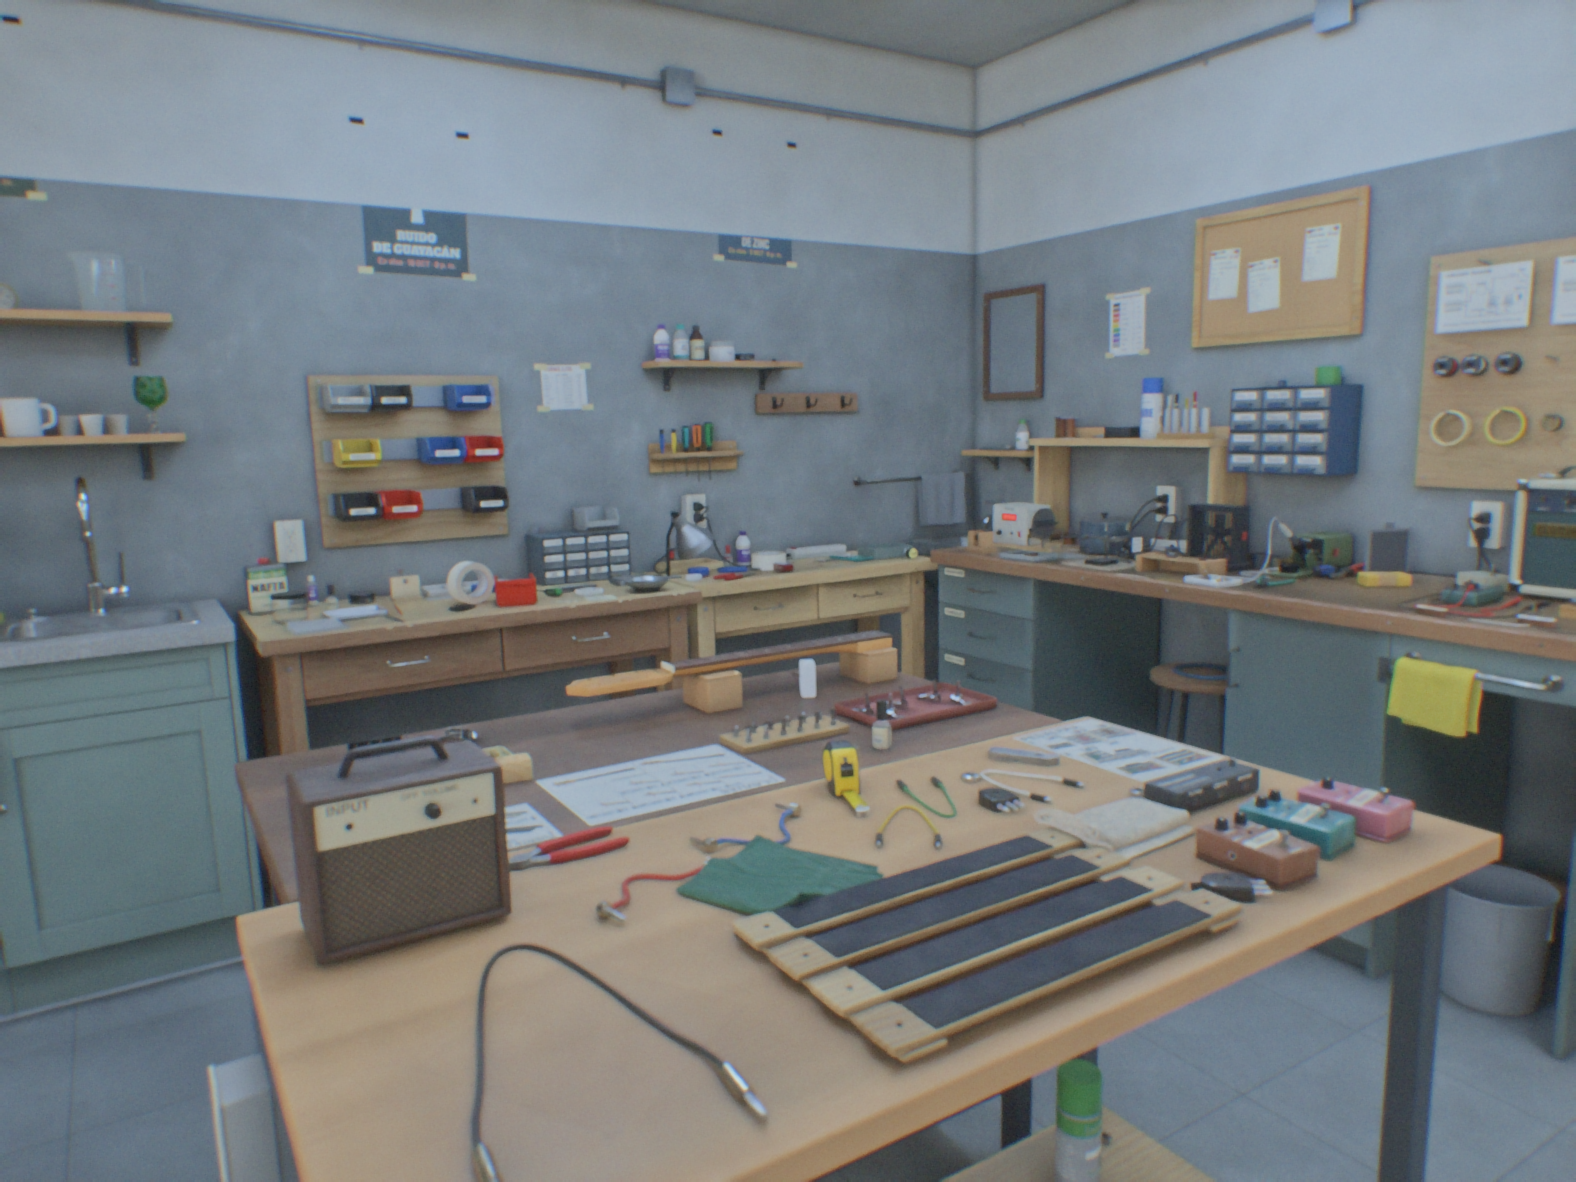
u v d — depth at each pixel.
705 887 1.168
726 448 3.805
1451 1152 1.973
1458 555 2.873
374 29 3.050
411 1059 0.876
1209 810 1.380
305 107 2.982
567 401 3.487
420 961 1.037
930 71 4.086
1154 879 1.134
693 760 1.632
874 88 3.962
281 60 2.937
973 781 1.508
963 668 3.692
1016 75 4.024
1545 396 2.643
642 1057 0.872
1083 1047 0.912
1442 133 2.796
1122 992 0.952
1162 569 3.144
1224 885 1.123
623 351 3.569
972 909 1.071
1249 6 3.211
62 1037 2.458
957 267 4.274
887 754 1.641
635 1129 0.783
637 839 1.329
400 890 1.058
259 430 3.021
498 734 1.796
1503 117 2.673
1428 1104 1.352
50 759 2.471
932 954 0.983
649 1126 0.786
